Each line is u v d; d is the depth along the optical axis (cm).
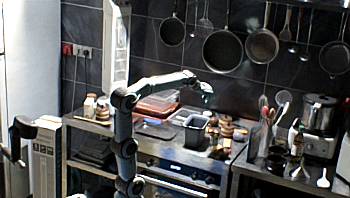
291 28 304.1
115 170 323.7
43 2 351.0
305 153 294.1
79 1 364.9
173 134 309.2
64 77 391.8
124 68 346.7
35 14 346.0
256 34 307.9
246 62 323.0
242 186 351.1
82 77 384.1
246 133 322.8
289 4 273.8
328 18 293.1
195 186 297.3
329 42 286.2
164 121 333.1
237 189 286.6
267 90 322.4
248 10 312.4
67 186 344.6
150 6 341.1
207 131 320.0
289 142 296.2
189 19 331.5
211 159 286.7
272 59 302.0
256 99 327.5
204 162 289.3
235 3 314.7
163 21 328.4
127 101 232.0
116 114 237.2
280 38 299.7
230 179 317.4
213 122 329.8
